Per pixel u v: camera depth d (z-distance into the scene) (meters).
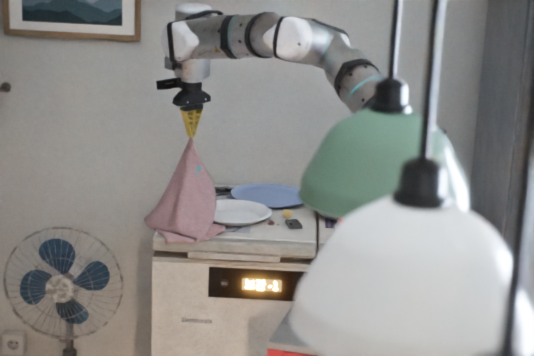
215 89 3.523
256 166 3.585
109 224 3.659
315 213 3.244
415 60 3.473
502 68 3.056
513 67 2.896
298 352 2.242
